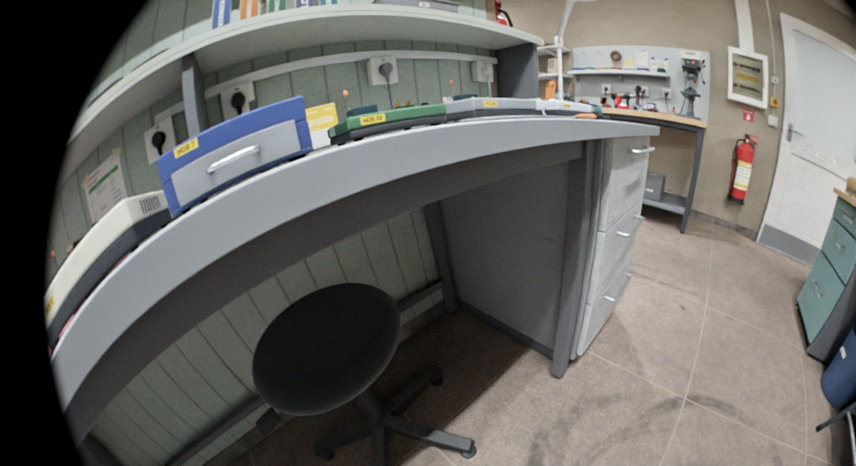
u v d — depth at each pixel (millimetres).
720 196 1737
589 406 748
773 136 1130
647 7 1198
